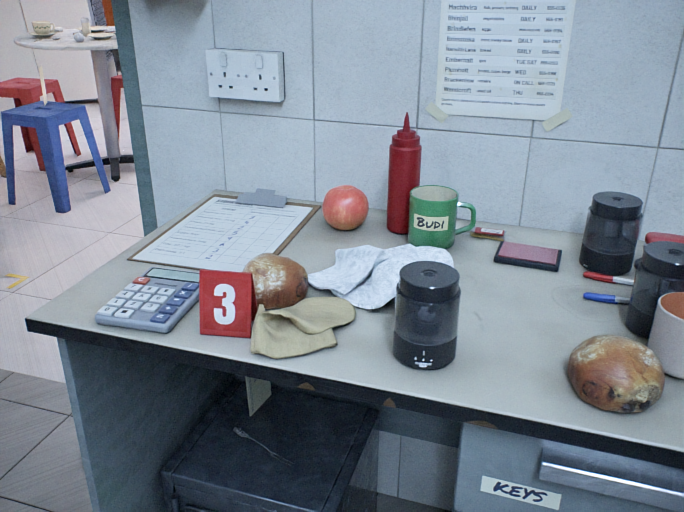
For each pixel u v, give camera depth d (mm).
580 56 1071
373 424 1382
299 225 1202
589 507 767
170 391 1277
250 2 1210
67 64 5227
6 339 2230
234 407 1430
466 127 1176
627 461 726
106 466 1110
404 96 1189
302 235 1169
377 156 1253
